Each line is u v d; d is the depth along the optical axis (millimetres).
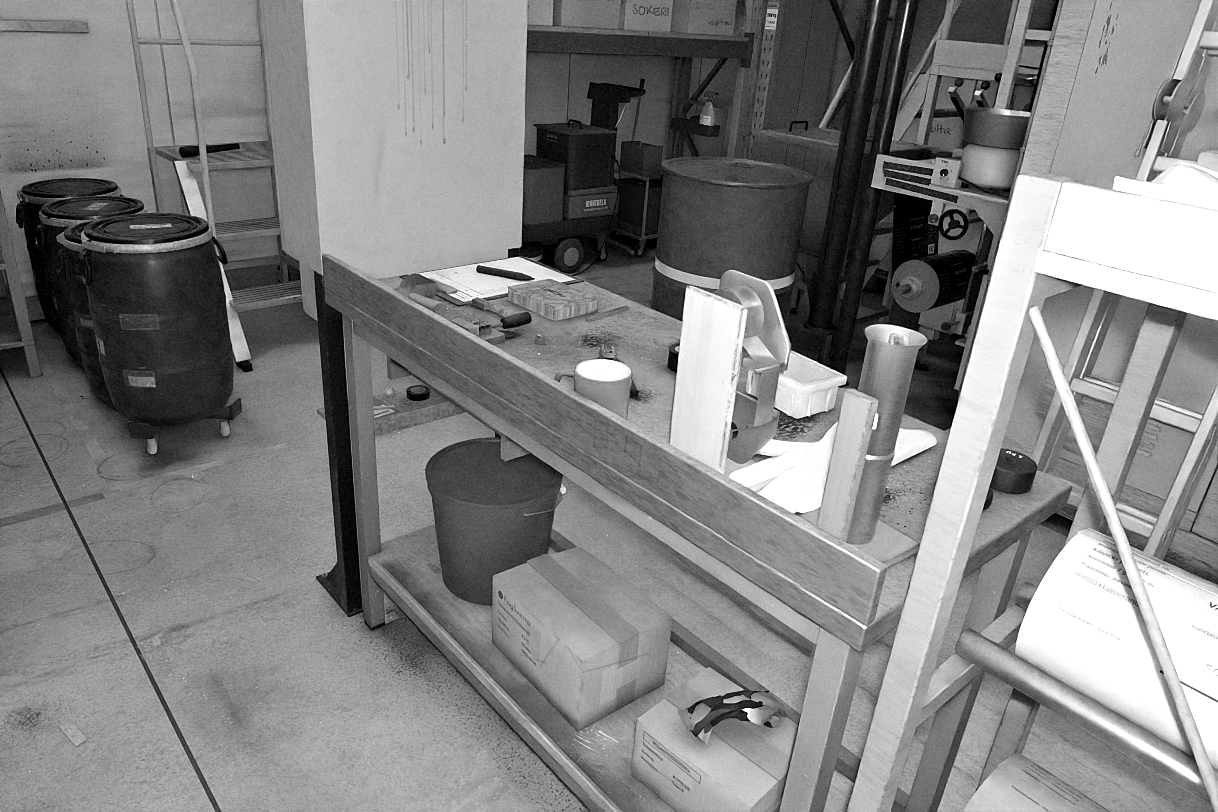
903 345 868
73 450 2760
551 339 1550
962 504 750
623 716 1586
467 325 1471
